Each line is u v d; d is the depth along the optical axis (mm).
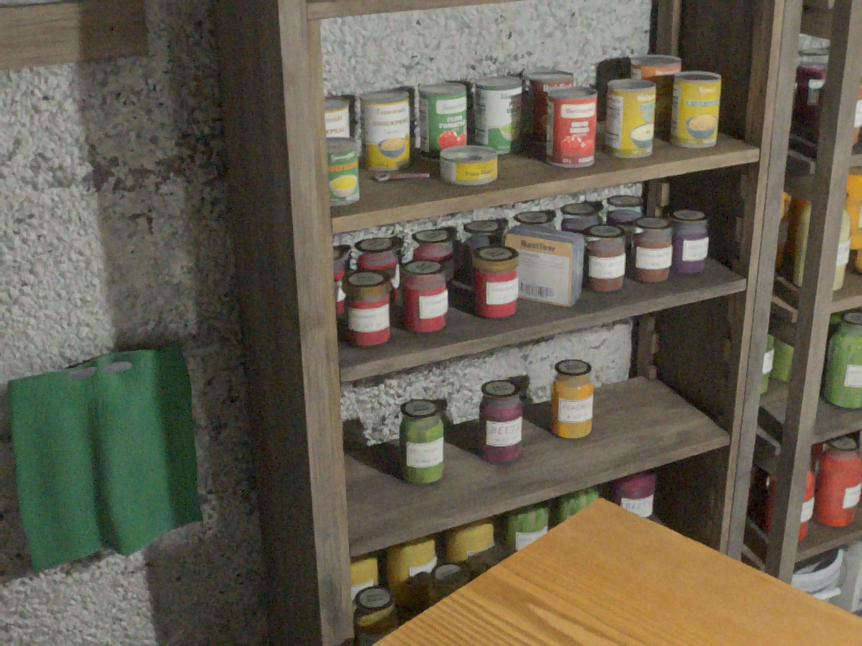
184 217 1775
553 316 1794
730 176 1947
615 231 1860
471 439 2053
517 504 1881
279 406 1751
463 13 1868
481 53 1910
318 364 1609
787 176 1935
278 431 1785
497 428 1941
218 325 1866
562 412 2023
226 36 1625
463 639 1541
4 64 1560
